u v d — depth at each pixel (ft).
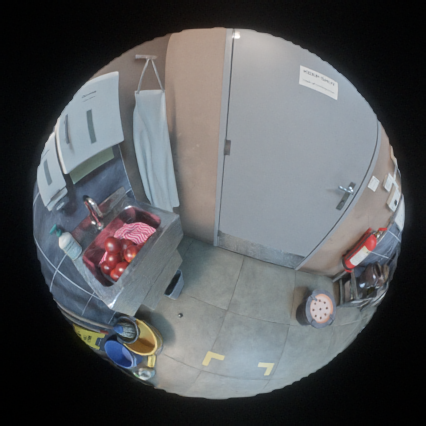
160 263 1.724
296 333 2.598
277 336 2.629
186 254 4.550
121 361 1.285
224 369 1.960
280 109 1.690
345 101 1.012
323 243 3.024
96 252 1.469
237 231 3.954
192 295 3.549
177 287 3.168
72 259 1.086
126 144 1.804
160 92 1.660
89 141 0.889
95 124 0.860
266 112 1.811
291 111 1.639
